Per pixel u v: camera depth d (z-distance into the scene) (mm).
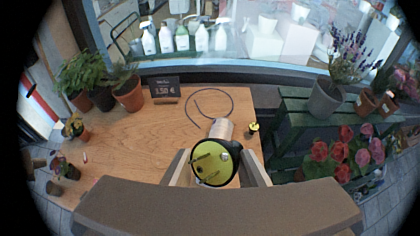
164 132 507
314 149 434
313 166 500
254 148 495
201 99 598
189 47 1021
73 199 309
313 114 533
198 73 796
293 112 556
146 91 611
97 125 495
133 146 465
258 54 1026
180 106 573
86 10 482
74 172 331
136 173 415
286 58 1049
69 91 402
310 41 912
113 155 436
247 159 94
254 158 96
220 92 625
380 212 870
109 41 2233
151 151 463
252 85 862
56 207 712
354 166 509
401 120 592
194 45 1098
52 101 616
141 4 3039
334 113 576
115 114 533
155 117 538
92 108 542
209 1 2507
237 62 989
